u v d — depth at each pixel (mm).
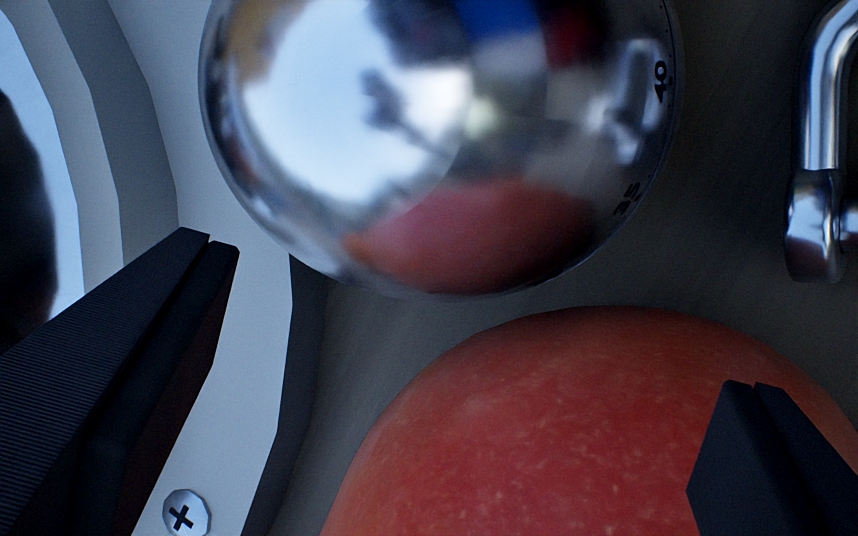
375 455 187
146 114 241
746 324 223
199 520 250
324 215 172
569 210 181
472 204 171
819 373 219
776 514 74
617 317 191
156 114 243
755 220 220
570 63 171
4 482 52
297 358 245
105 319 71
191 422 249
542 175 173
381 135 164
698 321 195
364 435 251
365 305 248
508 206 174
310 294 245
